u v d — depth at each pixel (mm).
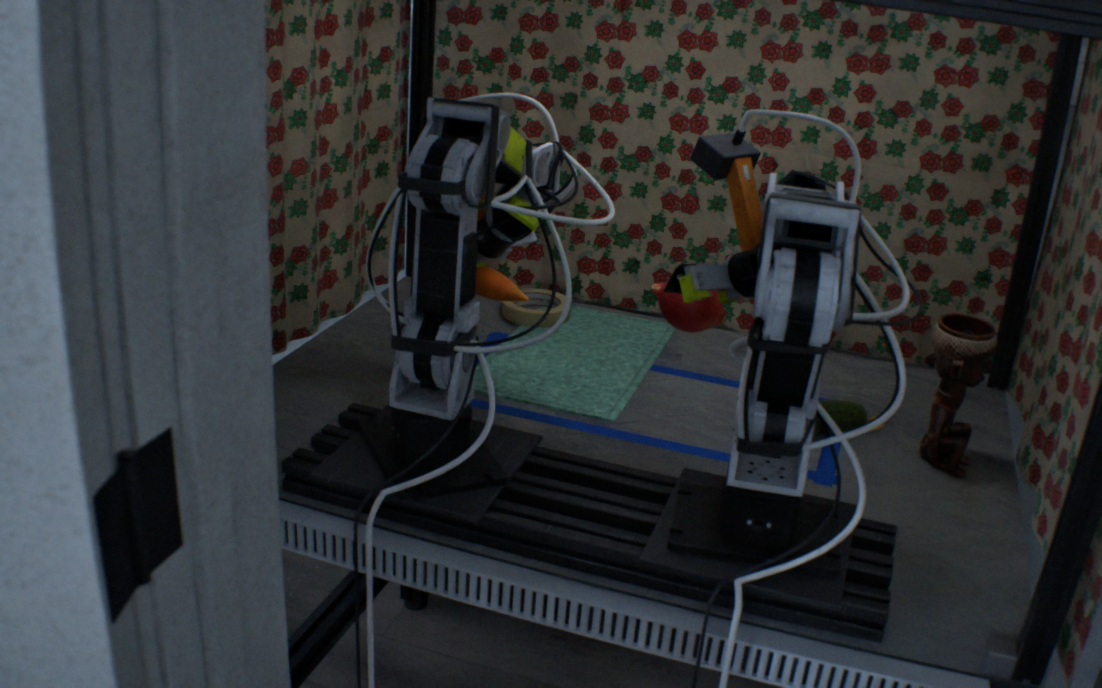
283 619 828
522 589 1086
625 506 1162
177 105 563
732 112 1652
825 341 902
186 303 607
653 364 1615
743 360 1060
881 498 1278
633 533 1105
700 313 1266
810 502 1155
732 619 978
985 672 969
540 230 1850
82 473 539
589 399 1479
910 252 1627
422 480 1106
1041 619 929
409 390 1205
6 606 578
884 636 1023
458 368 1150
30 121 467
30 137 470
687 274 1213
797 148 1635
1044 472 1288
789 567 992
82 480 540
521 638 2080
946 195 1578
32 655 591
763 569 1045
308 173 1530
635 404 1483
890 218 1622
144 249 577
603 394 1497
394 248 1107
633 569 1085
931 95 1536
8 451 537
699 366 1619
